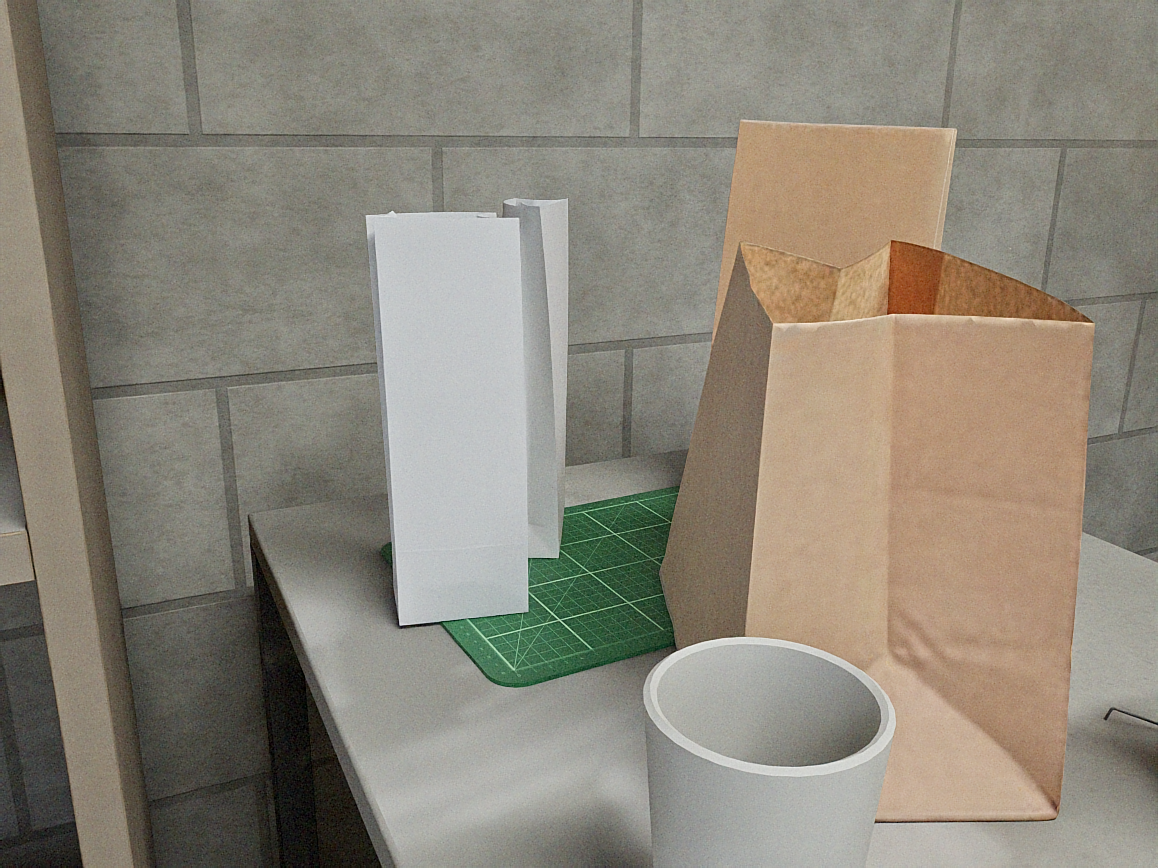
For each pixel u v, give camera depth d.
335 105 0.835
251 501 0.895
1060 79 1.183
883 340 0.411
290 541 0.732
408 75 0.855
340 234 0.866
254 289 0.847
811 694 0.359
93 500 0.543
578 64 0.918
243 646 0.929
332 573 0.681
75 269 0.784
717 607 0.486
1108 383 1.374
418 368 0.563
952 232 1.174
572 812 0.447
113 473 0.838
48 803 0.889
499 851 0.422
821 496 0.408
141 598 0.876
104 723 0.427
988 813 0.444
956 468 0.420
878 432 0.421
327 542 0.731
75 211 0.773
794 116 1.035
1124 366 1.379
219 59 0.788
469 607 0.610
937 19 1.081
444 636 0.599
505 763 0.480
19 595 0.831
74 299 0.681
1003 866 0.417
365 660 0.571
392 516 0.629
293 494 0.911
